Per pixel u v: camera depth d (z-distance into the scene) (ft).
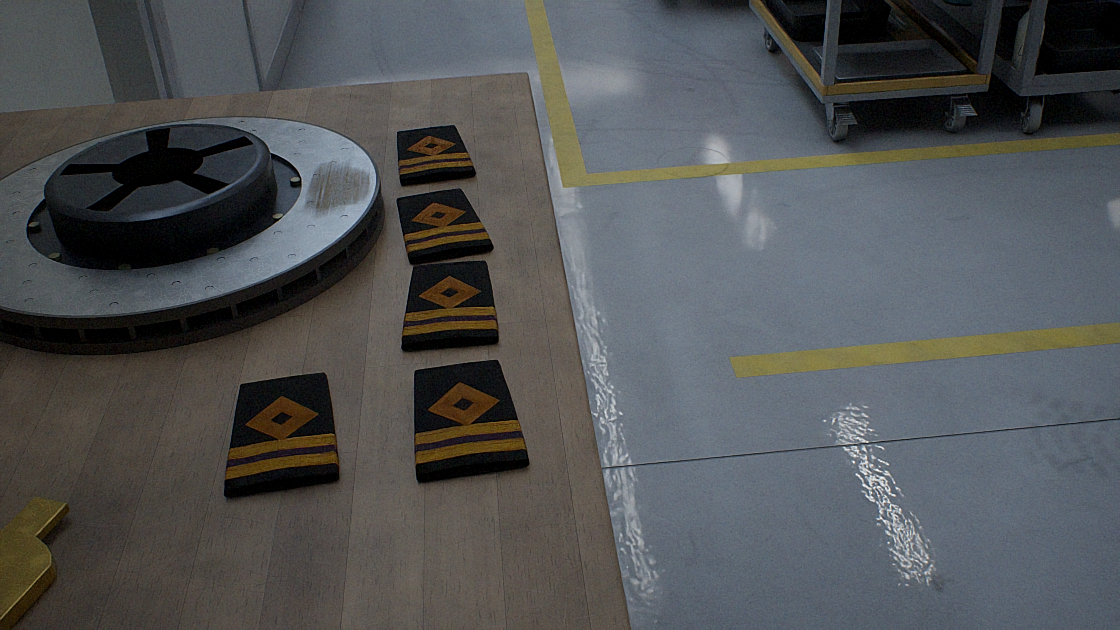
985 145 9.907
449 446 2.091
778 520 6.099
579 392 2.260
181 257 2.616
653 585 5.744
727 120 10.593
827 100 9.767
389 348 2.420
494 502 1.999
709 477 6.415
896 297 7.907
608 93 11.275
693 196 9.325
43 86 7.564
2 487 2.088
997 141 9.969
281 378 2.302
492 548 1.904
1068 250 8.344
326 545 1.926
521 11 13.568
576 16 13.323
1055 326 7.523
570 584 1.827
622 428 6.819
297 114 3.536
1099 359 7.191
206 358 2.418
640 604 5.641
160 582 1.869
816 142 10.104
